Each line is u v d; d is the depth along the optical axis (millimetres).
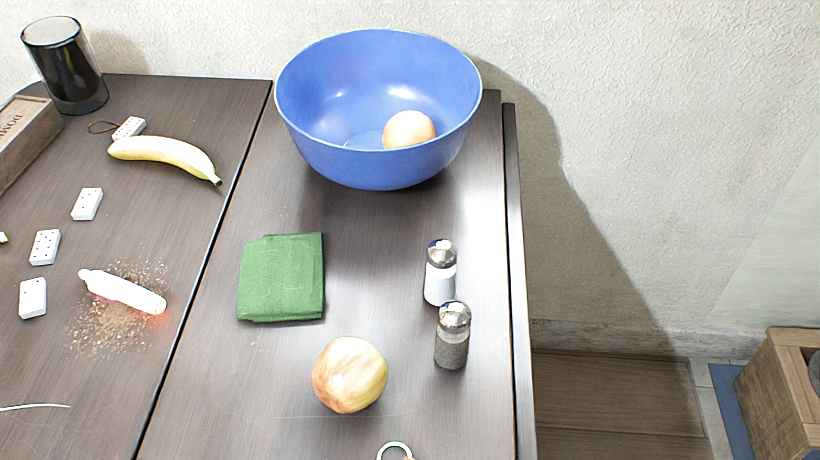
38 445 615
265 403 645
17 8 991
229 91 1002
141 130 935
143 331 702
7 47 1045
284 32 989
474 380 663
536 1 924
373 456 608
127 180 865
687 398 1470
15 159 858
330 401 614
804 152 1089
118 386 657
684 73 993
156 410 640
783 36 937
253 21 979
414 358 680
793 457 1230
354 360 600
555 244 1304
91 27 1007
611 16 932
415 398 649
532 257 1338
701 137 1081
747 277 1337
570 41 966
